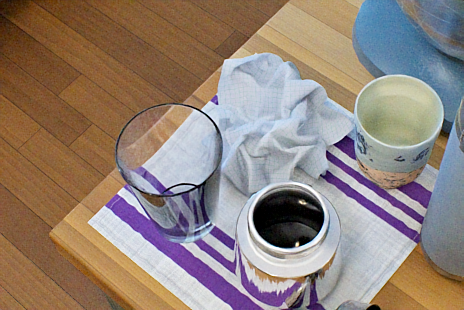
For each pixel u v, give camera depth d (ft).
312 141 2.587
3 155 6.272
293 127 2.537
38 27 6.902
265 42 2.921
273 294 2.318
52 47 6.780
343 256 2.444
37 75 6.642
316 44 2.902
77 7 6.985
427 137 2.479
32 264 5.789
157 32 6.783
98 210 2.623
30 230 5.928
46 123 6.396
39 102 6.503
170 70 6.575
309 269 2.233
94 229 2.589
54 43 6.800
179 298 2.449
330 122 2.681
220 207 2.596
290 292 2.293
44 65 6.689
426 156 2.403
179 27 6.794
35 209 6.014
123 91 6.501
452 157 1.982
